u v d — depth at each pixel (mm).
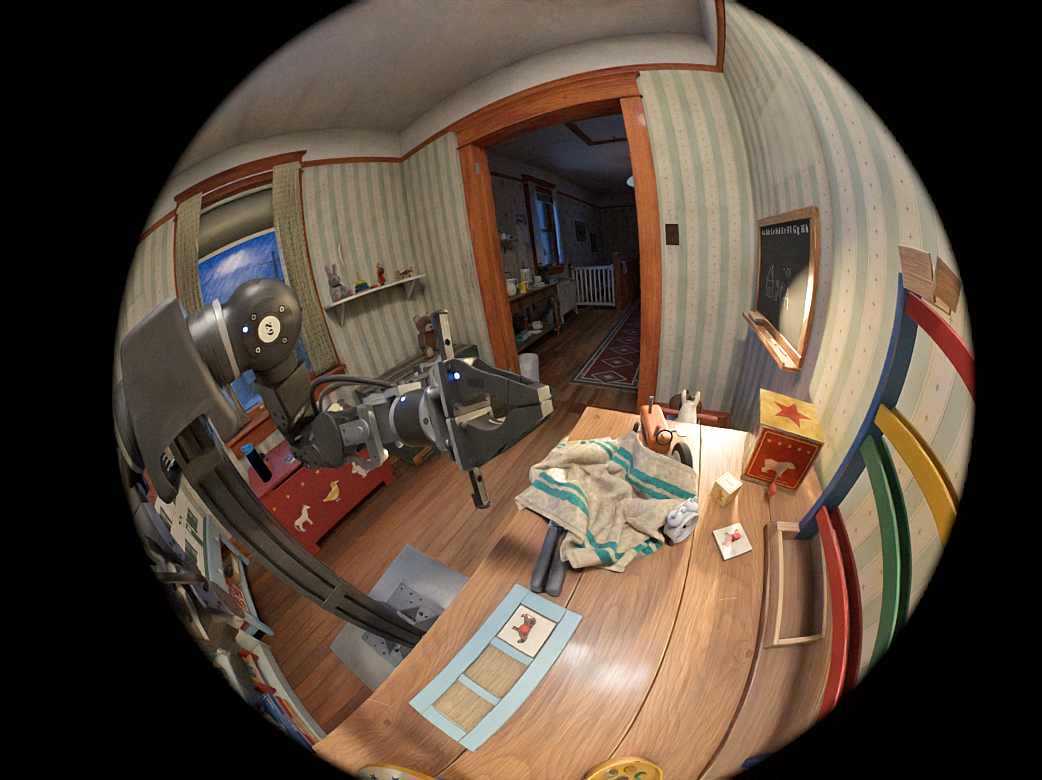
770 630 149
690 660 177
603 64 649
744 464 421
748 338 1111
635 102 749
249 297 138
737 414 1203
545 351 3168
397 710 120
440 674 186
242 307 133
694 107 642
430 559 606
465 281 1848
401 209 1687
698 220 997
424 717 121
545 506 432
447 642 240
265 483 776
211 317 104
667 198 1011
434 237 1767
